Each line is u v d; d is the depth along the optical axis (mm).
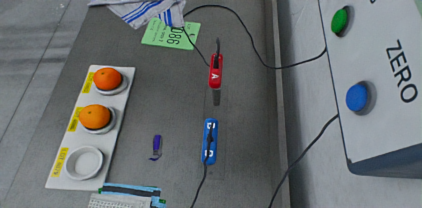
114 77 543
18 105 1528
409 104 137
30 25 1837
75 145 513
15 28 1821
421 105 129
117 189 476
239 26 690
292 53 638
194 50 649
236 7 725
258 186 491
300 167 519
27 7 1923
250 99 582
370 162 170
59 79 601
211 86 423
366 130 176
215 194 483
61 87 591
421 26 133
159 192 481
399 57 148
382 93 161
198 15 708
